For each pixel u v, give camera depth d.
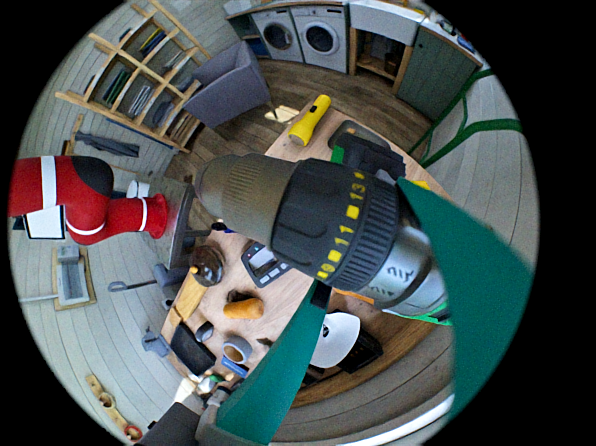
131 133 1.174
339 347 0.228
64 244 0.434
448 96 0.387
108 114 0.621
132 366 0.372
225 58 0.847
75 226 0.160
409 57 0.406
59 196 0.088
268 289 0.362
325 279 0.053
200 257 0.356
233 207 0.060
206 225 1.594
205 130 1.721
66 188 0.101
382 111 0.978
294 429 0.152
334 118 0.317
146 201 0.457
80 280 0.422
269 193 0.053
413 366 0.128
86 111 0.488
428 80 0.436
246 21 0.871
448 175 0.381
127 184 1.549
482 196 0.156
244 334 0.383
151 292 0.938
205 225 1.599
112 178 0.227
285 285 0.347
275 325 0.351
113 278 0.723
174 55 0.773
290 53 1.171
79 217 0.162
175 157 1.931
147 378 0.377
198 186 0.071
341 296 0.300
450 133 0.428
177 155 1.915
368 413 0.102
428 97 0.572
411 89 0.653
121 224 0.351
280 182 0.053
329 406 0.185
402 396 0.087
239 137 1.500
